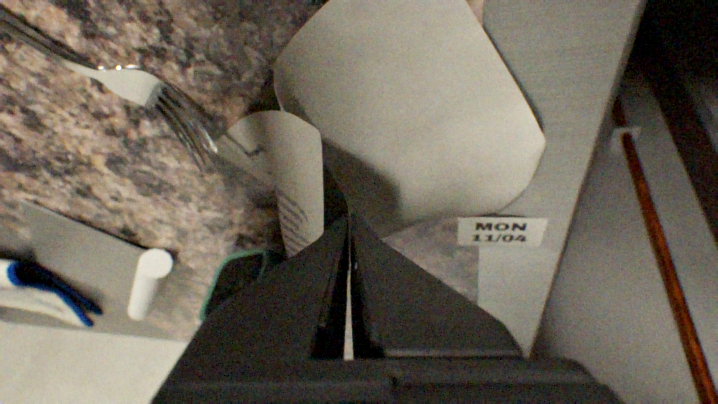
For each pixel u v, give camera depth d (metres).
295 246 0.162
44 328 0.722
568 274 0.579
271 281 0.080
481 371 0.054
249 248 0.324
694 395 0.462
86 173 0.276
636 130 0.675
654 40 0.839
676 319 0.514
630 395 0.475
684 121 0.696
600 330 0.525
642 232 0.594
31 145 0.260
